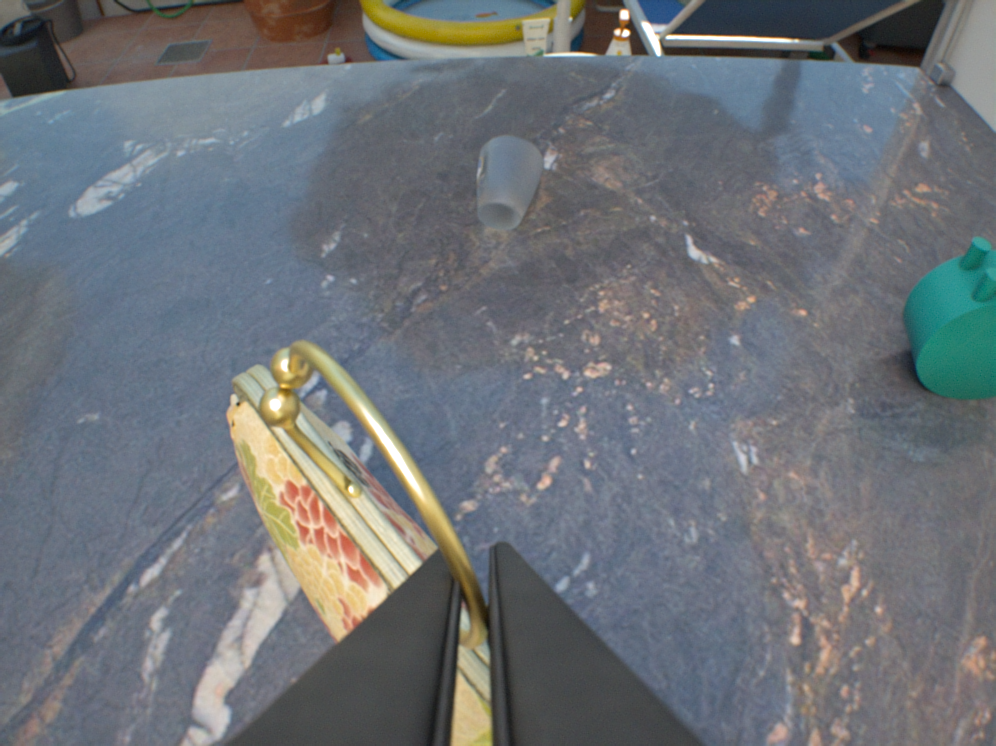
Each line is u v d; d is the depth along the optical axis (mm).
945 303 360
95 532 348
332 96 629
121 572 334
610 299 455
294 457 209
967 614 312
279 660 307
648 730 72
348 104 619
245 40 2651
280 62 2509
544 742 71
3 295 466
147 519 353
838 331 436
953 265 366
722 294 458
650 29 1952
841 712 287
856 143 582
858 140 585
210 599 326
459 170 549
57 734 280
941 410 394
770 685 297
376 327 440
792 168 553
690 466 373
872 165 560
